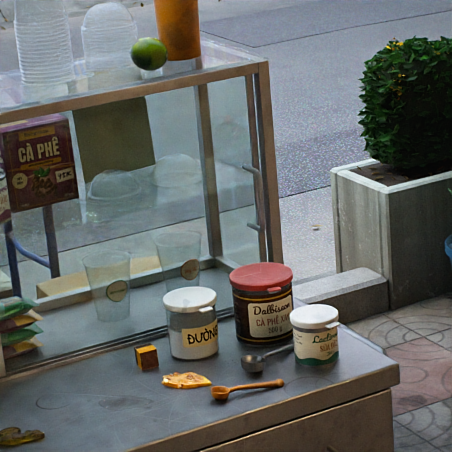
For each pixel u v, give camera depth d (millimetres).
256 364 2227
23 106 2199
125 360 2338
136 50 2318
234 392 2184
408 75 4471
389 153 4576
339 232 4800
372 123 4610
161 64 2326
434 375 4084
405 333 4393
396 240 4527
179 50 2397
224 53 2483
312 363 2239
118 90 2260
